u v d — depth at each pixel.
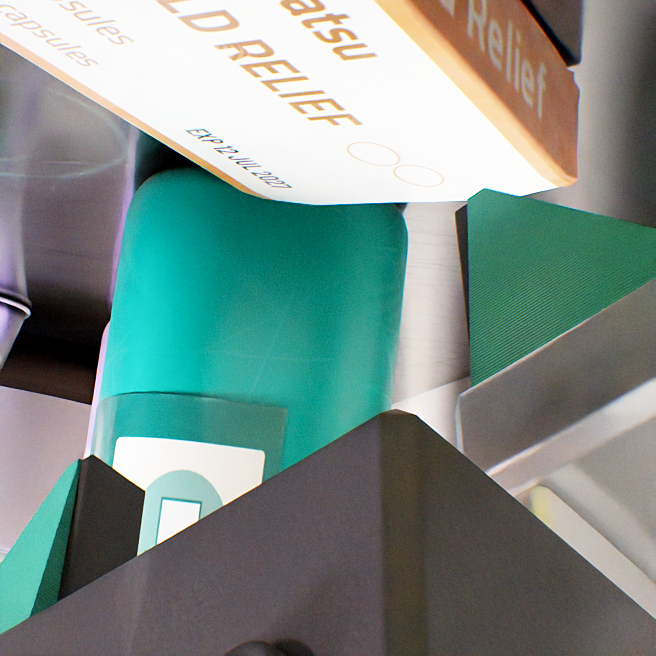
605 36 0.206
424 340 0.448
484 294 0.113
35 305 0.478
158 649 0.082
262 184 0.239
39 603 0.140
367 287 0.286
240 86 0.194
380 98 0.191
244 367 0.277
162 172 0.297
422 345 0.456
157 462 0.276
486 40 0.184
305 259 0.282
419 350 0.465
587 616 0.083
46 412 0.534
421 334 0.439
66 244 0.386
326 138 0.211
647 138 0.245
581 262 0.104
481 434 0.097
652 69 0.215
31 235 0.381
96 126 0.283
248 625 0.077
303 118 0.204
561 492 0.092
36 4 0.175
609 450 0.089
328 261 0.282
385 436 0.078
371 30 0.169
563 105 0.214
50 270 0.421
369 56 0.178
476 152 0.207
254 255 0.281
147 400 0.281
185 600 0.083
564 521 0.090
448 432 0.522
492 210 0.121
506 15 0.191
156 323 0.284
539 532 0.084
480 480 0.081
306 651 0.072
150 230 0.293
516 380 0.097
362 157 0.217
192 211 0.286
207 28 0.176
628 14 0.197
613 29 0.203
